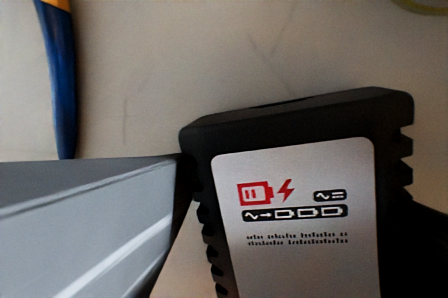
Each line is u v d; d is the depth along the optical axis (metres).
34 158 0.114
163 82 0.090
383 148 0.050
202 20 0.081
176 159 0.065
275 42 0.079
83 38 0.092
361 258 0.058
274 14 0.076
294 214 0.059
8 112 0.108
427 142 0.078
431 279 0.063
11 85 0.104
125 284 0.051
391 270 0.059
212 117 0.069
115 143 0.102
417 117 0.077
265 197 0.059
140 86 0.093
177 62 0.087
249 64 0.082
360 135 0.050
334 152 0.052
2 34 0.098
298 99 0.075
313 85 0.080
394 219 0.058
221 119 0.061
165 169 0.057
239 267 0.067
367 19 0.072
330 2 0.073
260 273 0.066
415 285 0.061
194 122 0.066
